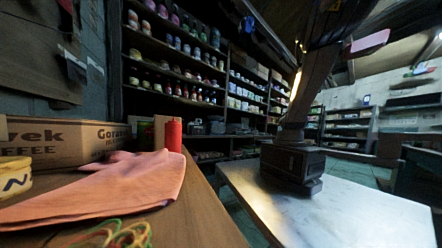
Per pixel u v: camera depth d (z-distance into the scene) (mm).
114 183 136
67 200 102
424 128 1615
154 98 839
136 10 643
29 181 121
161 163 210
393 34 1462
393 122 1842
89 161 194
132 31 619
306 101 228
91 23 342
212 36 946
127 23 767
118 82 595
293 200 264
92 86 486
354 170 1527
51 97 299
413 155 635
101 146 228
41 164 156
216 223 86
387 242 167
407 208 249
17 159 116
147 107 890
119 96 603
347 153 251
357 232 183
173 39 842
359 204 257
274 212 222
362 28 1411
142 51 778
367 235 178
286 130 352
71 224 81
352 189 328
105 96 579
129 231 64
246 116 1653
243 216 629
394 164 193
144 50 767
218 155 952
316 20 121
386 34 987
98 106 526
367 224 200
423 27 1343
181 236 74
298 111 261
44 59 281
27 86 250
